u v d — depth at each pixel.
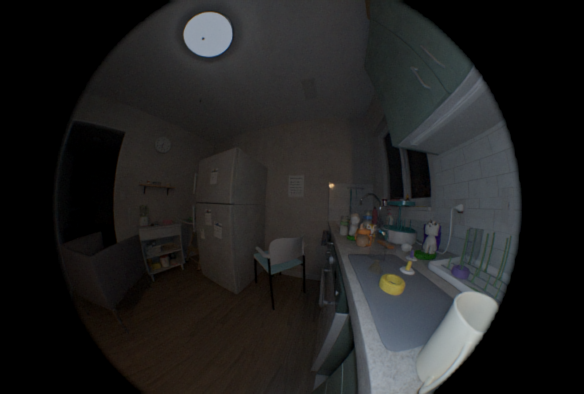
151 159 0.962
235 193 1.045
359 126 1.216
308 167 1.473
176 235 1.289
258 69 0.648
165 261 1.001
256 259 1.232
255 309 0.880
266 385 0.207
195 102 0.892
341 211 1.341
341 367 0.105
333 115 1.275
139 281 0.627
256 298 1.042
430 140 0.219
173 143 1.244
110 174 1.526
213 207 1.069
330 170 1.381
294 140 1.527
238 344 0.480
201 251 1.186
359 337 0.092
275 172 1.626
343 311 0.260
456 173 0.178
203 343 0.397
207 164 1.119
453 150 0.169
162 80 0.396
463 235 0.142
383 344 0.060
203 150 1.860
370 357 0.051
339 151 1.332
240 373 0.261
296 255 1.134
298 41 0.374
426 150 0.285
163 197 1.231
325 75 0.686
